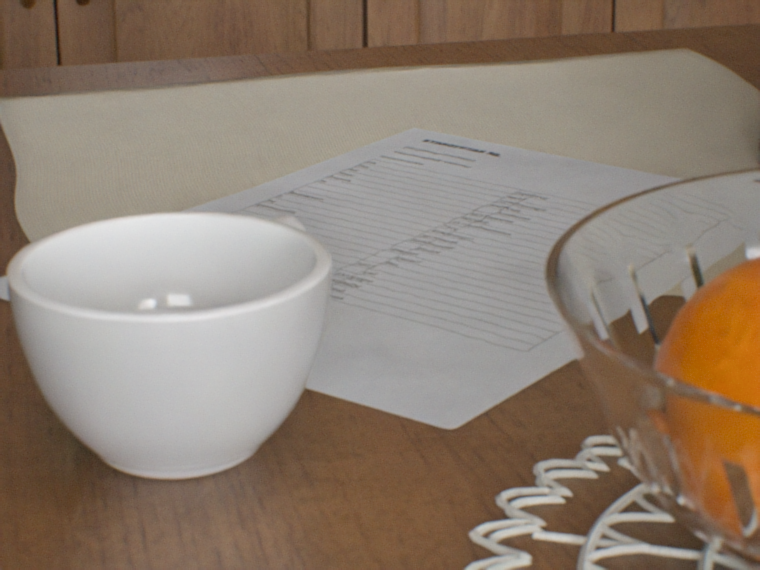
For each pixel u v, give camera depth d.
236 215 0.628
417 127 0.951
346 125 0.956
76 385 0.561
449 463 0.597
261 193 0.851
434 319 0.707
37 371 0.573
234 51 2.766
